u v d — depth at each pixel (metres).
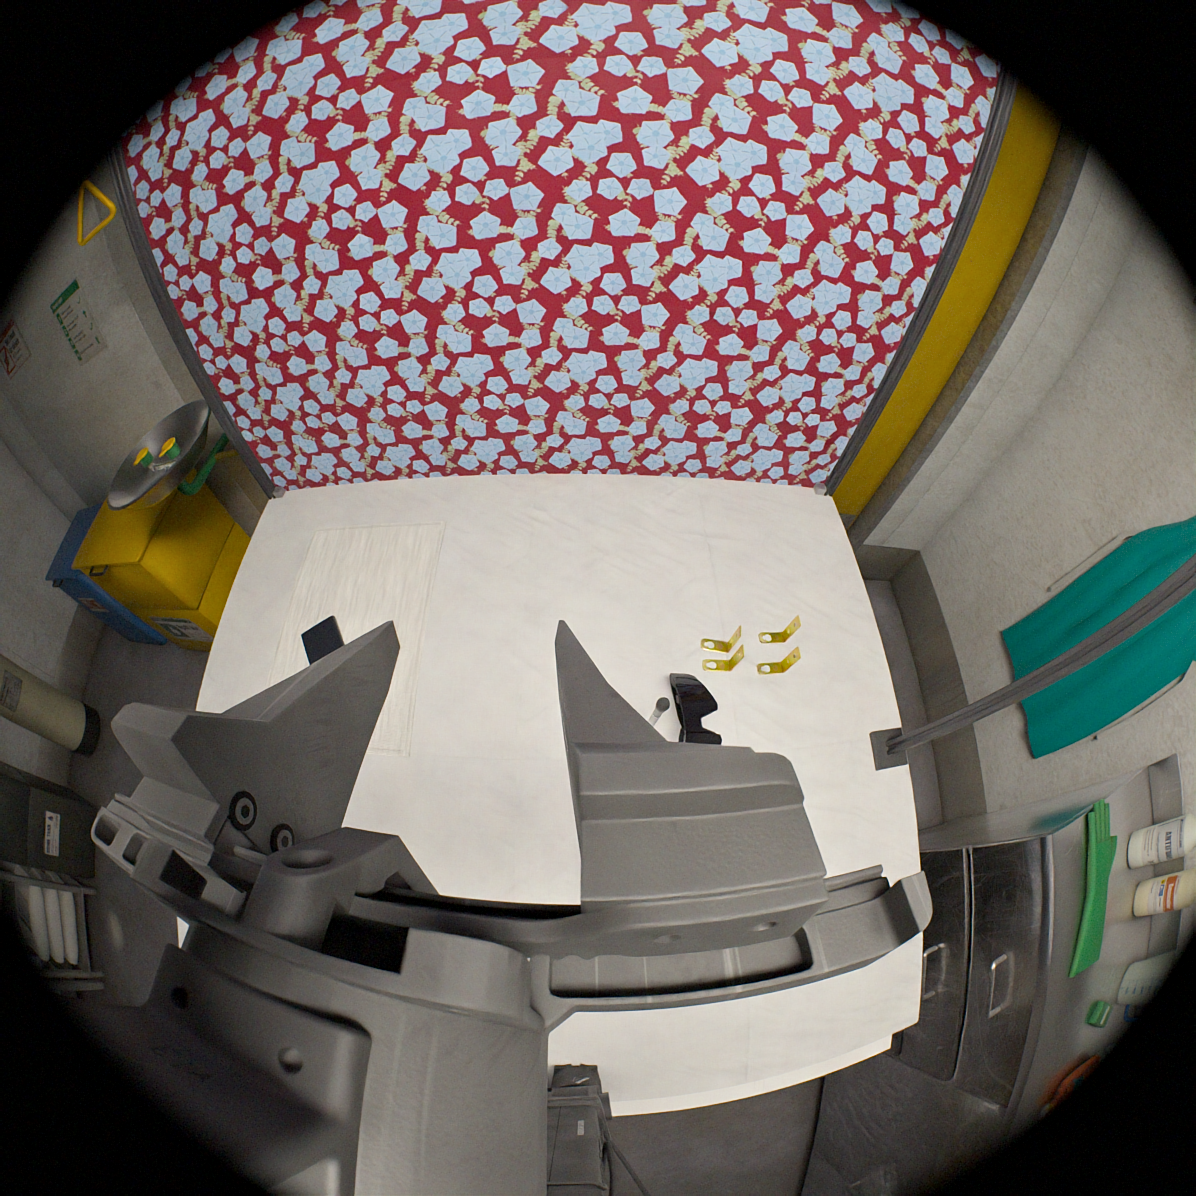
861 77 0.156
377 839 0.054
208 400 0.491
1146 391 0.368
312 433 0.628
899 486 1.181
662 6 0.123
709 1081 0.326
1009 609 1.009
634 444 0.714
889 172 0.264
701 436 0.696
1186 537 0.322
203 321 0.379
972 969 0.441
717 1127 0.676
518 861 0.475
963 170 0.215
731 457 0.737
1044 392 0.734
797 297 0.458
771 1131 0.640
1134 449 0.463
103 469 0.876
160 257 0.251
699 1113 0.716
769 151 0.282
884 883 0.055
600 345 0.545
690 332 0.524
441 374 0.569
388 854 0.053
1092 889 0.301
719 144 0.284
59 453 0.709
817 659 0.622
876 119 0.203
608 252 0.421
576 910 0.056
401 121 0.232
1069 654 0.249
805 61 0.160
